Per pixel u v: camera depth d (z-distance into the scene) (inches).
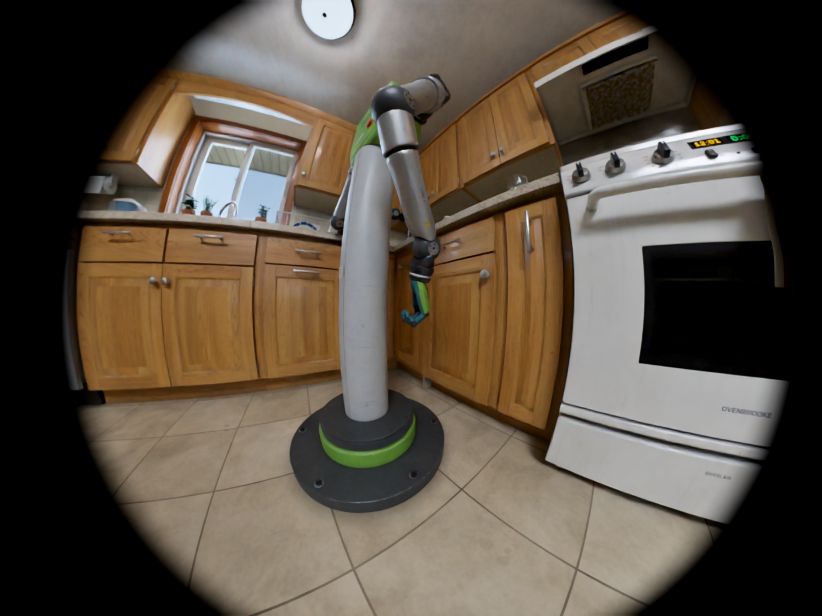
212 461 9.61
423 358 35.06
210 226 17.65
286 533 6.60
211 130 21.04
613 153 7.78
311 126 32.64
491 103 28.67
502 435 21.40
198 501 5.28
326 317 33.90
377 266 17.60
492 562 6.20
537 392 17.72
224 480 8.44
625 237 9.07
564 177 12.47
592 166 10.30
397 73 28.35
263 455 13.42
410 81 31.19
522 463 15.79
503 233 21.74
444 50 21.70
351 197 16.50
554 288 16.47
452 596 4.23
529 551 6.44
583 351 12.14
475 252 24.72
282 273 27.42
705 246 4.58
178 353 15.04
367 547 7.27
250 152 32.00
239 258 21.82
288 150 39.83
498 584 4.64
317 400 28.47
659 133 11.66
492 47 19.44
